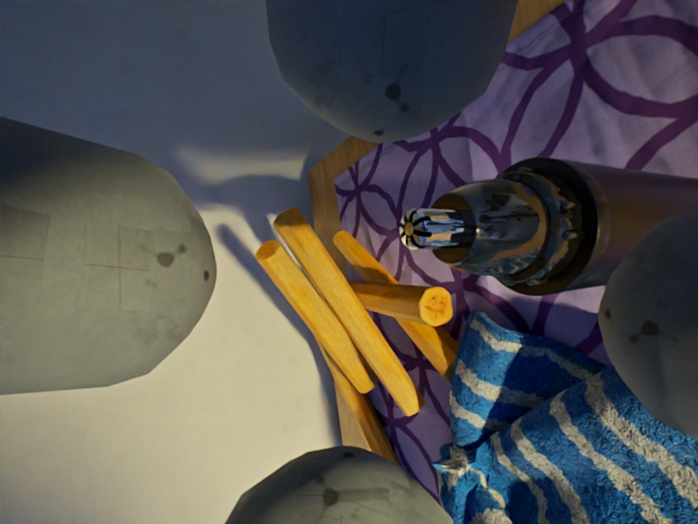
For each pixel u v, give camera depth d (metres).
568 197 0.075
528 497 0.193
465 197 0.070
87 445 0.306
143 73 0.369
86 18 0.352
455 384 0.221
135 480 0.317
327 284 0.266
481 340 0.204
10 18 0.324
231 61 0.413
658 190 0.089
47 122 0.326
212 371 0.358
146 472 0.321
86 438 0.306
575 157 0.182
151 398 0.331
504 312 0.215
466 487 0.200
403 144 0.279
